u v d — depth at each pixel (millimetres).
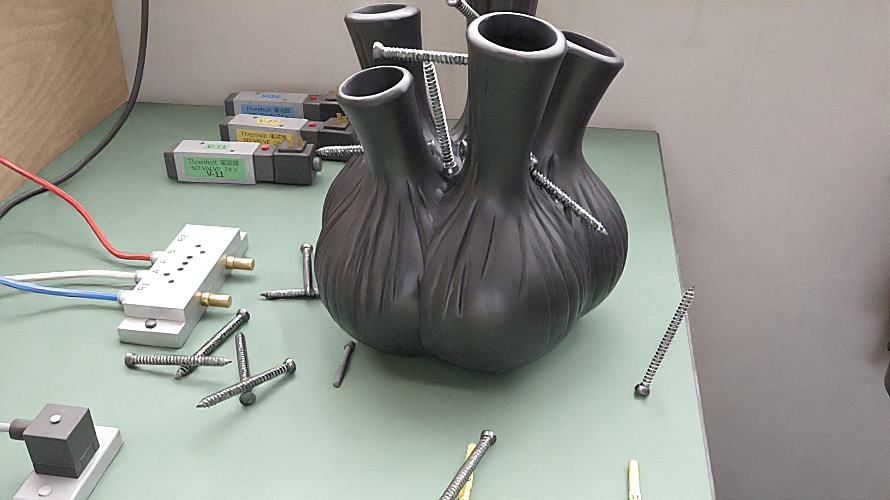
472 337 543
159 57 1061
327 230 587
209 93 1076
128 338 638
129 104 878
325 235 589
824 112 972
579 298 569
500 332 539
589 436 556
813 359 1144
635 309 677
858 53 933
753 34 940
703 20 940
